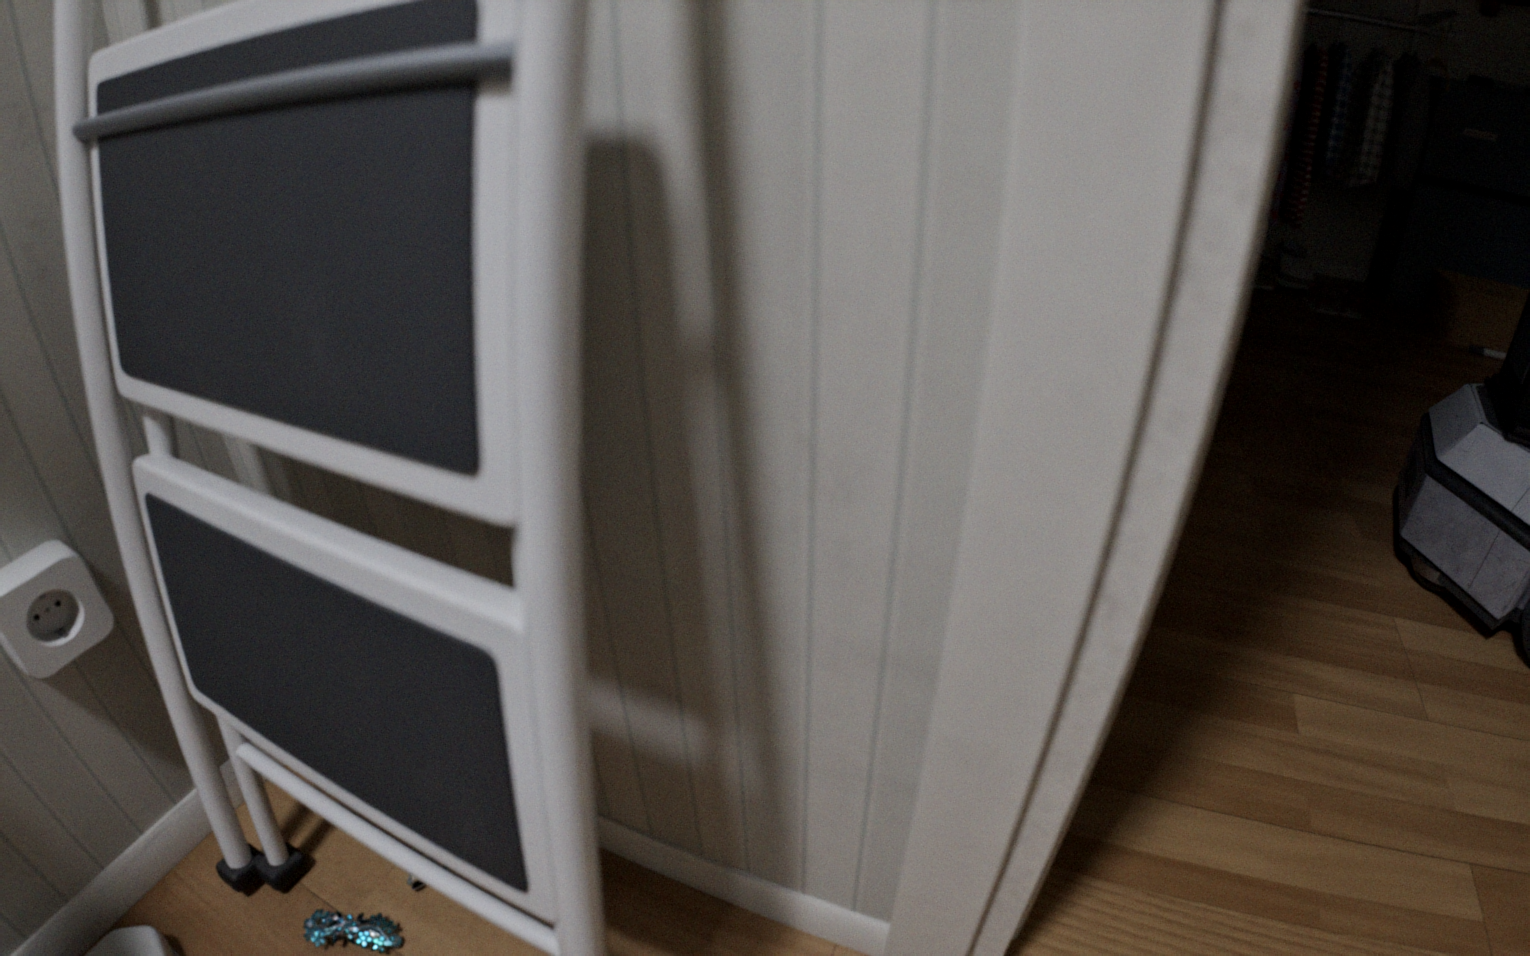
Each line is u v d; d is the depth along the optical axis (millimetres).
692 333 337
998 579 322
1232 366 1603
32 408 423
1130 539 299
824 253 295
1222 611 892
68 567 439
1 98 354
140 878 529
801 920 555
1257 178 218
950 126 252
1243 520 1068
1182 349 256
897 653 382
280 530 357
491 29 226
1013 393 279
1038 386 274
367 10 241
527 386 243
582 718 297
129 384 394
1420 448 958
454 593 315
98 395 399
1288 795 648
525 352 240
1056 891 581
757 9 256
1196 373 257
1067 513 294
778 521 371
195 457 559
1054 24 212
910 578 355
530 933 409
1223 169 222
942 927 476
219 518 383
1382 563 963
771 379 333
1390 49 1968
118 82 320
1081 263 246
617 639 471
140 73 309
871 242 285
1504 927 489
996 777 382
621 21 277
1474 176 1843
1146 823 638
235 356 329
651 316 342
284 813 631
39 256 407
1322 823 616
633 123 298
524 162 220
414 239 261
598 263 339
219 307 325
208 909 533
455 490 291
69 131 343
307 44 257
